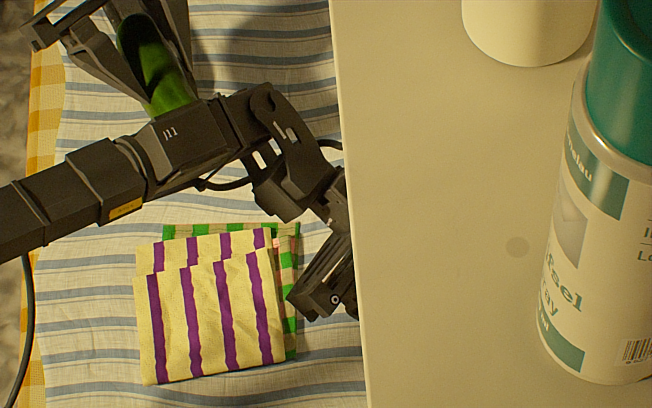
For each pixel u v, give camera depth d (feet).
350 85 1.937
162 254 3.736
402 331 1.739
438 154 1.869
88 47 3.475
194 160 2.824
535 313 1.738
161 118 2.817
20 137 4.259
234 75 4.050
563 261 1.499
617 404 1.668
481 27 1.894
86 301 3.700
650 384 1.678
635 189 1.275
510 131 1.880
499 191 1.833
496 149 1.867
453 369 1.707
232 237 3.748
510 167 1.851
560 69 1.927
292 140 3.919
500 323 1.735
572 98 1.313
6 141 4.255
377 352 1.726
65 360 3.611
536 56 1.896
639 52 1.138
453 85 1.925
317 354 3.575
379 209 1.832
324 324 3.619
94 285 3.724
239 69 4.060
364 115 1.910
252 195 3.836
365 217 1.827
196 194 3.850
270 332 3.560
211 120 2.866
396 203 1.835
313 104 3.978
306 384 3.532
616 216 1.331
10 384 3.830
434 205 1.829
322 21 4.129
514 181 1.839
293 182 2.988
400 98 1.920
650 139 1.220
